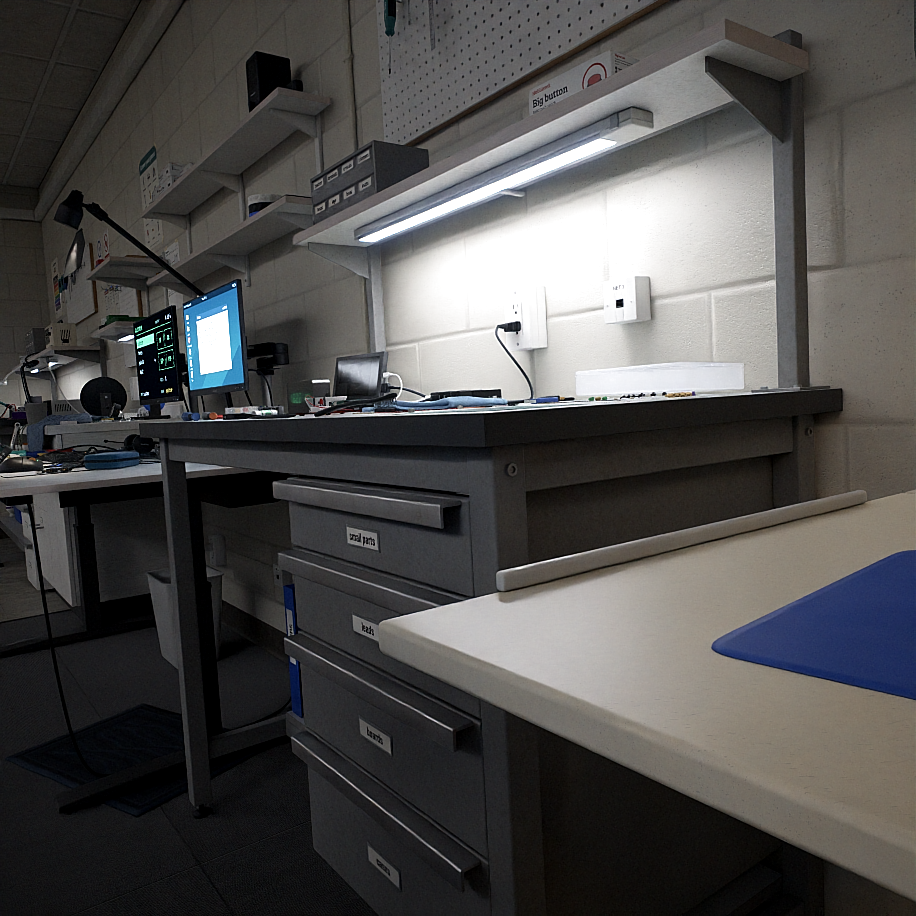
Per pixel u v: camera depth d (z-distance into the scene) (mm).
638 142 1237
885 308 952
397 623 390
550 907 814
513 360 1386
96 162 4302
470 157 1236
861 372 982
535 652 335
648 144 1221
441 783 822
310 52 2121
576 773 831
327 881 1410
